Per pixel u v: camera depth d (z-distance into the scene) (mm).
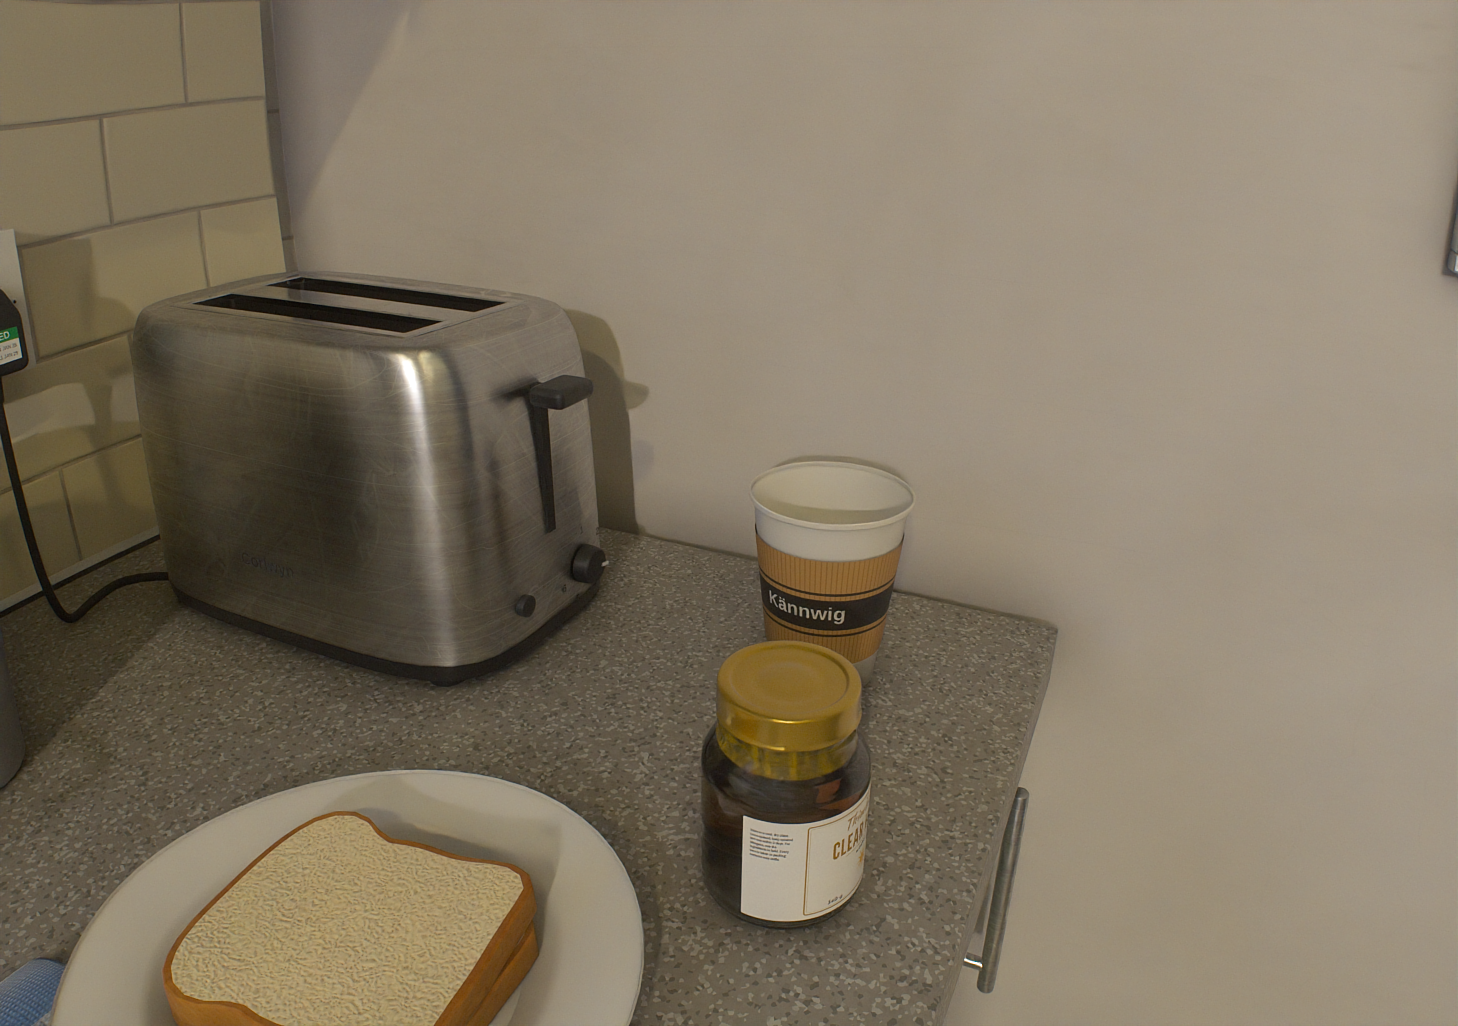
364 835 396
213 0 666
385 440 490
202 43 668
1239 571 583
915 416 633
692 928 398
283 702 533
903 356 621
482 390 502
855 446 658
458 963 339
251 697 536
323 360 489
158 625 602
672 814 459
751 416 682
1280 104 487
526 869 406
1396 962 625
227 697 535
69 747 484
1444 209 469
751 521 714
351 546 521
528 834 422
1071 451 600
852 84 575
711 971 379
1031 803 702
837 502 574
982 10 531
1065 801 690
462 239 729
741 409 684
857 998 368
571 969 358
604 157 658
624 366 711
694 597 650
